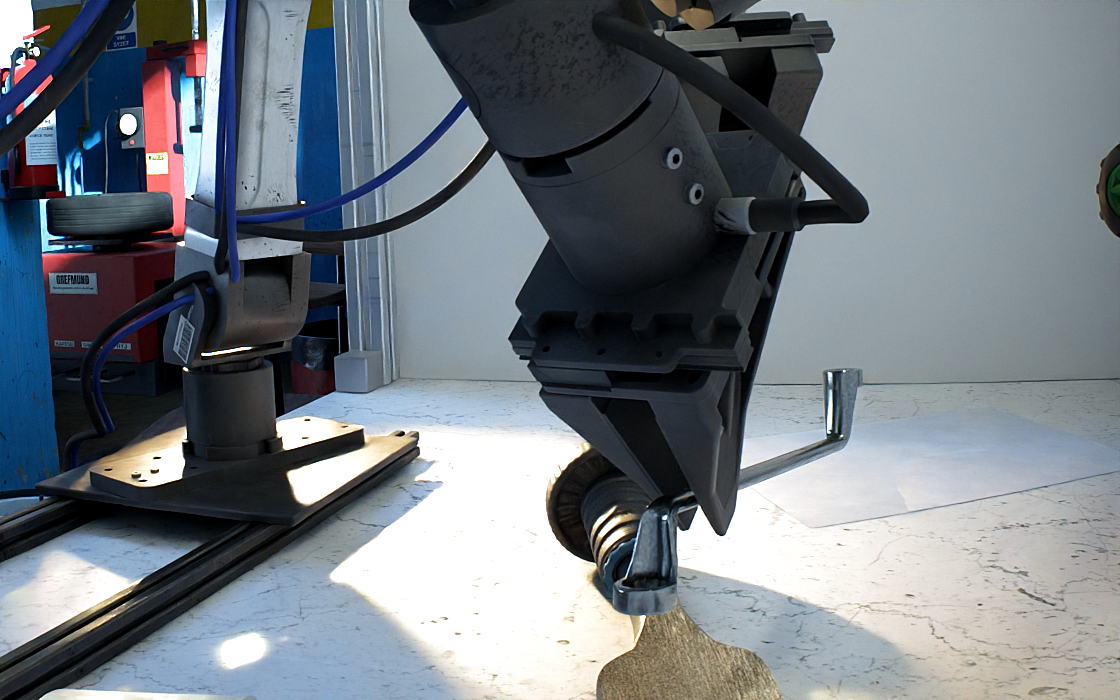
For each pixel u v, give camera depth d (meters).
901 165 0.976
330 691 0.465
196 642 0.521
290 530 0.669
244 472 0.729
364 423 0.985
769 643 0.477
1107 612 0.445
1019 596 0.484
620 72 0.295
